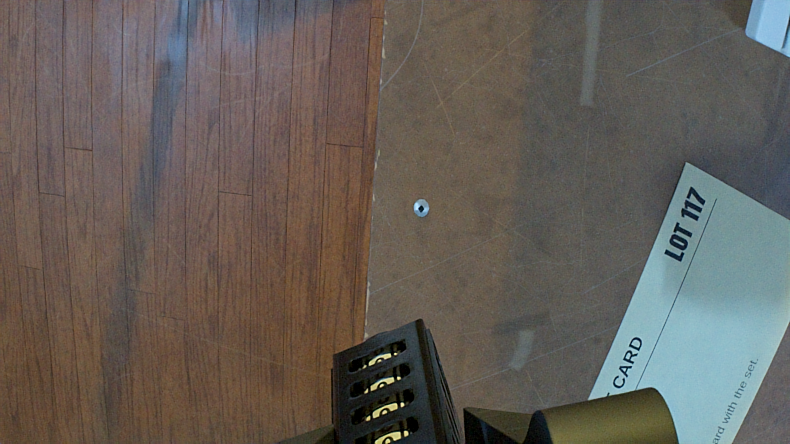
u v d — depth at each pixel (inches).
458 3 11.67
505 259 12.62
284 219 48.97
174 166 48.70
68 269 51.26
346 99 46.76
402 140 12.27
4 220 50.82
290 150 47.82
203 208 49.25
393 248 12.72
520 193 12.33
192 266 50.32
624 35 11.56
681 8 11.37
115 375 53.04
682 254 12.33
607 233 12.37
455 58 11.88
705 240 12.23
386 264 12.80
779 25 10.79
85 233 50.44
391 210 12.57
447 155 12.27
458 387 13.26
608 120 11.92
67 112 48.39
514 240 12.53
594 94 11.84
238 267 50.06
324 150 47.66
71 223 50.35
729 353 12.70
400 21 11.81
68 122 48.56
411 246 12.69
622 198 12.21
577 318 12.77
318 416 52.31
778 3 10.72
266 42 46.27
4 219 50.80
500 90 11.95
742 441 13.14
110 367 52.91
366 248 49.00
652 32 11.51
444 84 12.00
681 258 12.34
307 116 47.22
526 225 12.45
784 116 11.62
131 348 52.33
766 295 12.38
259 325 50.96
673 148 11.93
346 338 50.66
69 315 52.18
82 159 49.12
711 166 11.94
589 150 12.06
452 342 13.06
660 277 12.46
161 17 46.36
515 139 12.12
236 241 49.62
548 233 12.45
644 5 11.42
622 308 12.67
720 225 12.15
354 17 45.50
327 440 6.69
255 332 51.12
